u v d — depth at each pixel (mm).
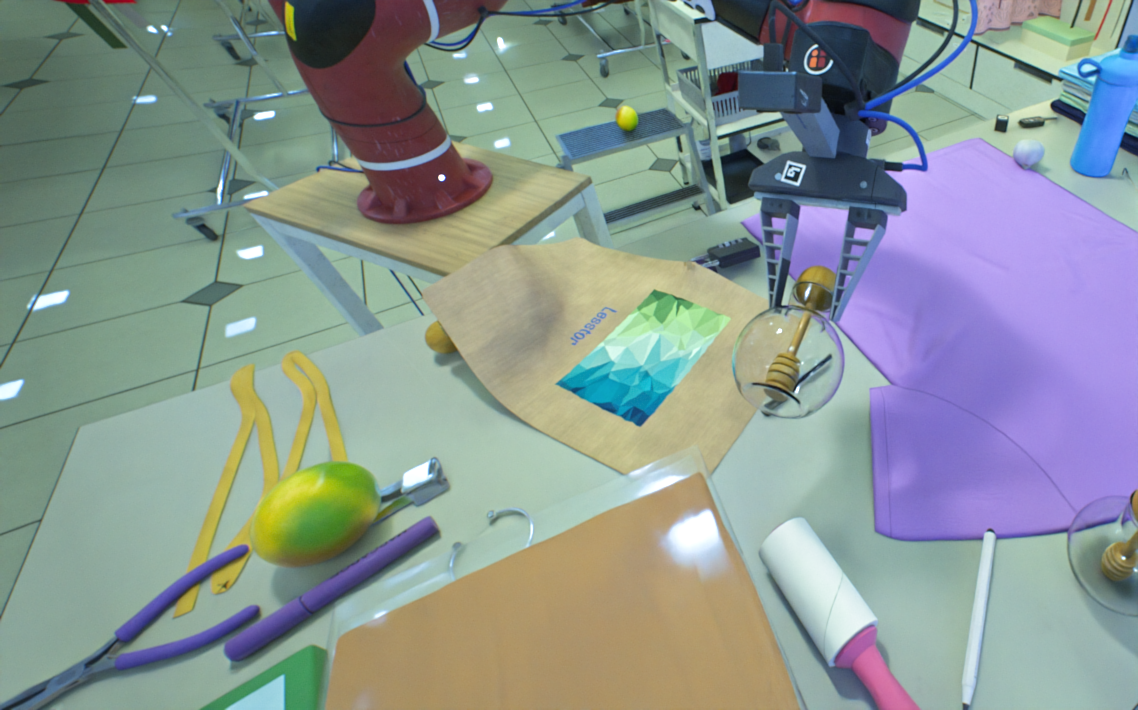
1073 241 821
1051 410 604
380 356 655
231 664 439
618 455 562
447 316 597
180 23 3796
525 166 1091
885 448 568
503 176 1064
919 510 522
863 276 759
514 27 3972
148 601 472
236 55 3379
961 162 980
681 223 2292
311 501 453
